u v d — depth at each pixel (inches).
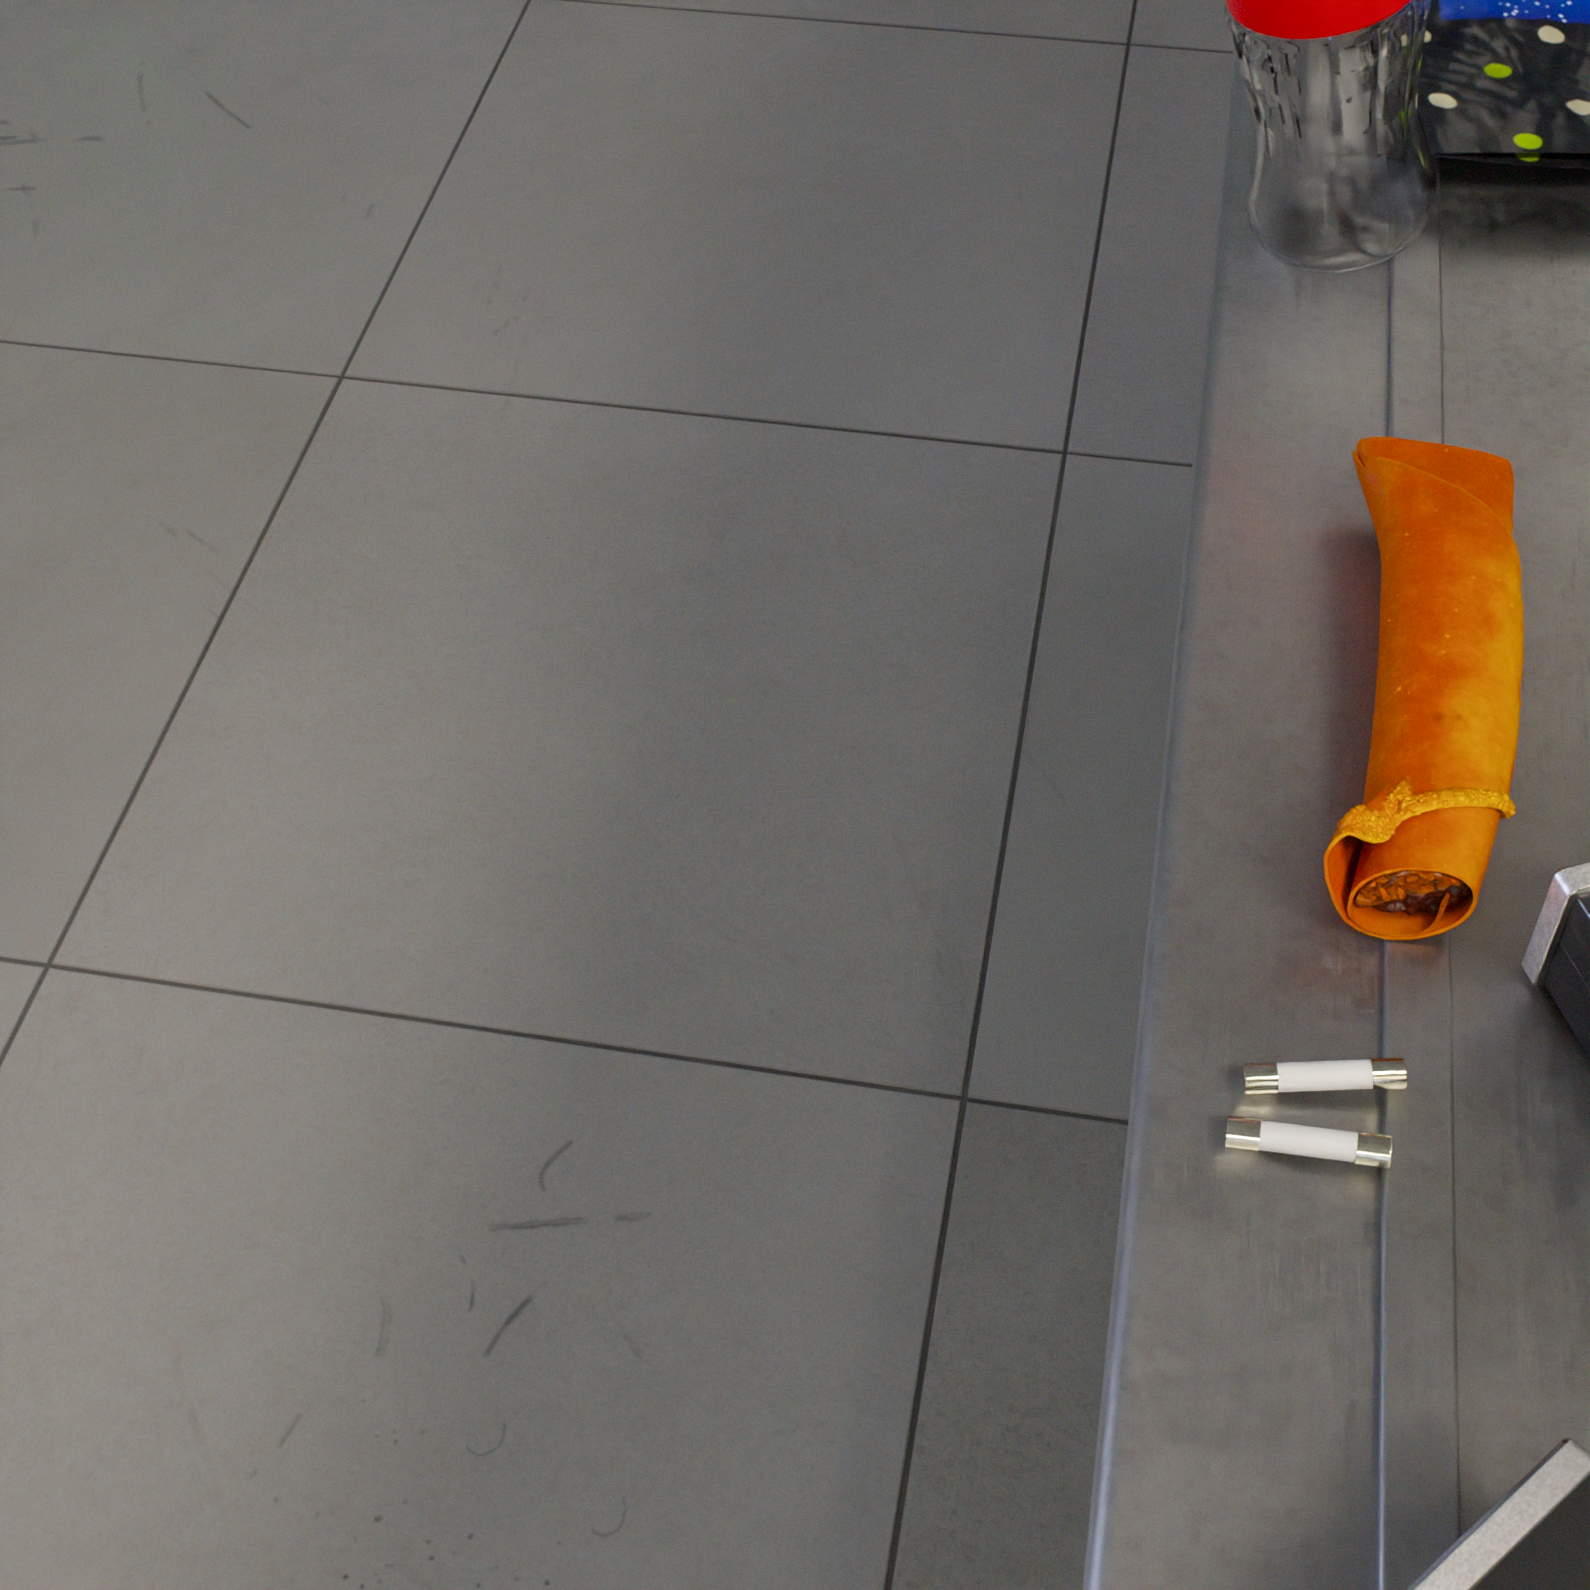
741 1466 48.87
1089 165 81.71
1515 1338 15.24
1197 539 20.64
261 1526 48.19
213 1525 48.23
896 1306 51.35
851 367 74.17
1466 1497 14.51
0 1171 54.24
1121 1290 15.60
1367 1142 15.90
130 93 86.26
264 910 59.43
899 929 58.59
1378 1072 16.29
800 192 80.94
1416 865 16.75
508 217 80.27
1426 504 19.33
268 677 65.19
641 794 61.89
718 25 88.71
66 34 89.25
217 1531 48.14
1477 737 17.52
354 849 60.77
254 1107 55.31
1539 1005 17.07
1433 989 17.05
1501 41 25.02
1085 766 62.22
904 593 66.99
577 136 83.65
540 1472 48.87
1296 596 20.08
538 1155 54.23
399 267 78.39
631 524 69.28
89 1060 56.35
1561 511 20.76
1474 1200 15.96
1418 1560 14.12
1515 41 25.03
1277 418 21.73
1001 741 62.93
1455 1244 15.63
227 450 72.01
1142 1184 16.11
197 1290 51.99
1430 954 17.27
